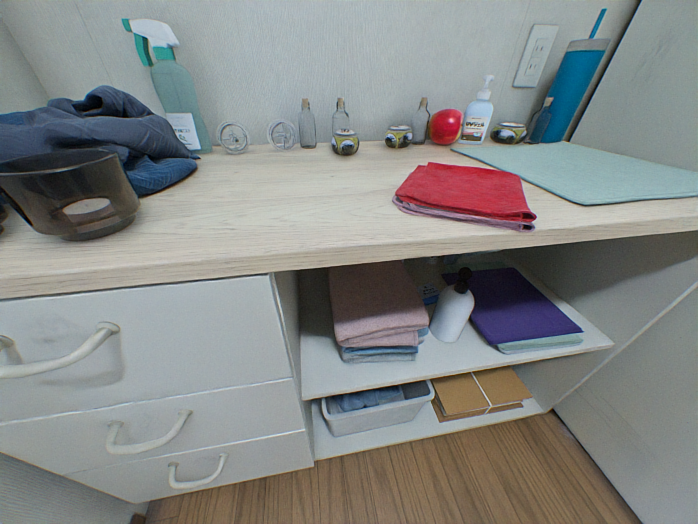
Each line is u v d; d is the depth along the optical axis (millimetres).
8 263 221
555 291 712
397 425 754
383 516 658
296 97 578
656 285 500
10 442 359
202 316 273
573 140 721
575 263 651
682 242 460
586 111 681
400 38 545
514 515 660
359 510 667
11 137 259
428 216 297
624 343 562
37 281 214
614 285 570
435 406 792
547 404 771
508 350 549
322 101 591
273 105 580
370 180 403
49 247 242
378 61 563
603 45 519
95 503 523
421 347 568
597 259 599
